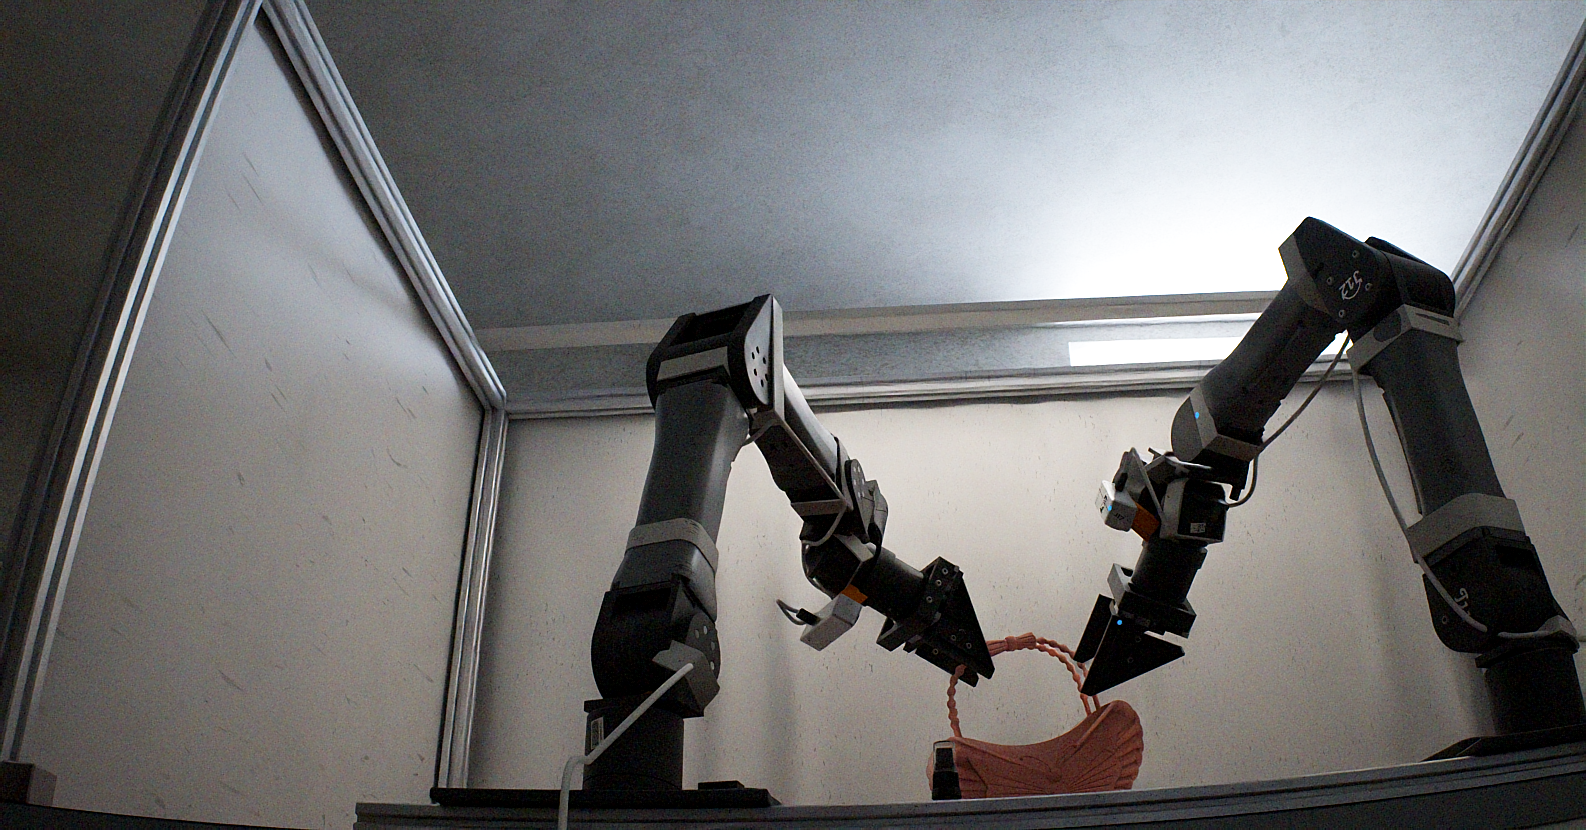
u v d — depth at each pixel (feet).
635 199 8.146
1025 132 7.612
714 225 8.397
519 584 5.431
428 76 7.105
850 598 3.701
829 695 5.072
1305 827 1.898
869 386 5.702
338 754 4.038
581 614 5.356
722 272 8.862
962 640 3.871
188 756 3.063
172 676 2.997
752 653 5.202
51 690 2.481
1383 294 2.767
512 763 4.990
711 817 2.036
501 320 9.348
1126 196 8.143
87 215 8.069
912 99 7.363
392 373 4.731
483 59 7.005
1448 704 4.778
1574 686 2.166
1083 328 9.480
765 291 9.069
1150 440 5.577
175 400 3.117
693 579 2.566
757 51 7.012
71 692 2.548
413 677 4.789
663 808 2.051
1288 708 4.850
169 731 2.954
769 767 4.933
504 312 9.256
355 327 4.387
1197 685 4.949
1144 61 7.064
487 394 5.711
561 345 5.496
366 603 4.400
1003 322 5.371
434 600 5.087
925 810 2.015
